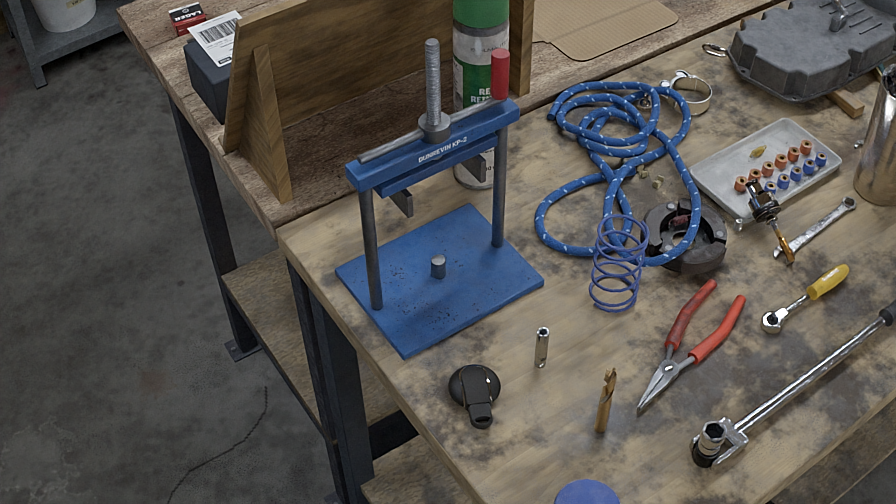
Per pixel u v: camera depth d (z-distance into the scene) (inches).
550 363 40.89
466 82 43.15
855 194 47.42
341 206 47.25
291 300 74.61
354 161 36.71
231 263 76.21
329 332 50.04
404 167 37.03
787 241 45.31
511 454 37.99
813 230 45.47
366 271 43.92
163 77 54.88
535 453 38.00
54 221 95.62
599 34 56.32
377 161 36.68
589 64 54.55
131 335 85.76
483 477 37.33
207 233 73.30
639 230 45.90
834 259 44.49
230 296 76.50
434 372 40.68
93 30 110.94
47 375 82.78
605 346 41.42
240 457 77.37
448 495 61.96
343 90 50.66
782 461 37.37
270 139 44.29
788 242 45.03
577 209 46.88
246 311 73.94
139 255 92.27
